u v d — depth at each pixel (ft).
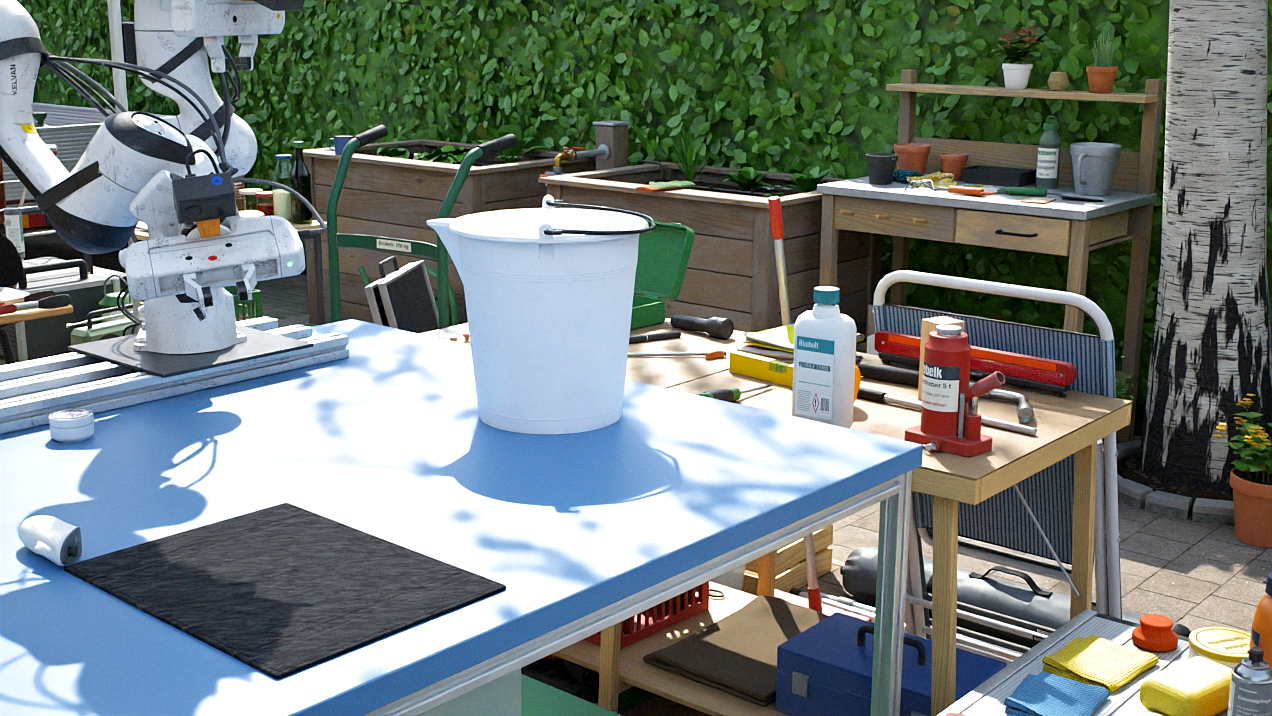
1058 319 17.681
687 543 5.812
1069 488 9.573
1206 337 14.388
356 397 7.901
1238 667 6.150
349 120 25.442
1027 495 9.831
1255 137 14.051
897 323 9.900
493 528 5.968
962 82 17.848
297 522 5.987
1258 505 13.428
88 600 5.245
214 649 4.856
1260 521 13.469
